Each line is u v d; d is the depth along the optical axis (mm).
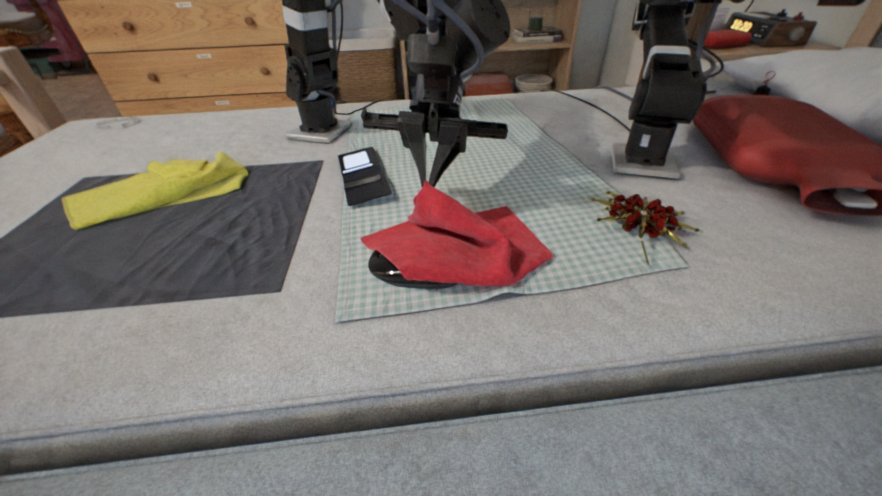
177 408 306
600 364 331
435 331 350
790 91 741
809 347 348
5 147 1800
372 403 317
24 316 376
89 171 628
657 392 348
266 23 1667
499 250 401
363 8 2045
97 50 1656
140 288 403
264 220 499
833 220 473
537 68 2318
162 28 1634
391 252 395
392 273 382
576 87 2445
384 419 322
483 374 326
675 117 519
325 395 314
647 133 547
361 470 258
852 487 243
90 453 303
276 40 1711
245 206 527
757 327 352
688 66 504
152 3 1577
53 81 3291
